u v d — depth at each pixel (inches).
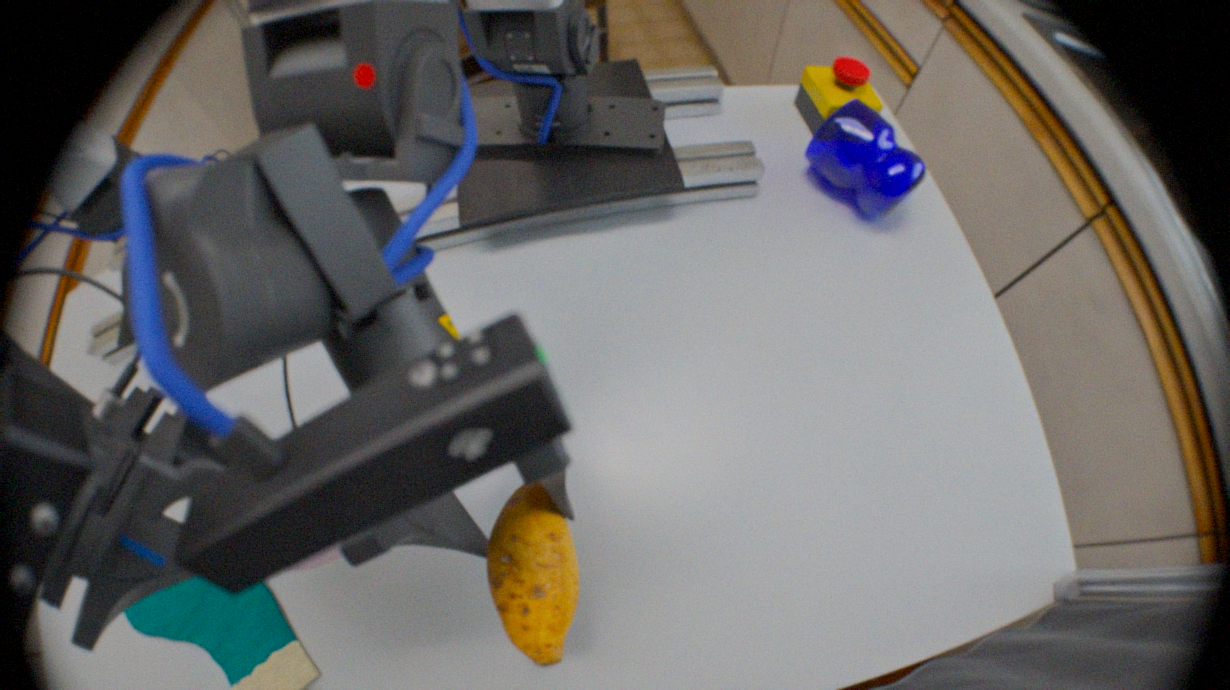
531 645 9.63
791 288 15.59
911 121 25.46
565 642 13.21
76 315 16.89
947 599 13.08
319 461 4.23
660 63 59.08
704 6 50.01
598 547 13.81
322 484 4.15
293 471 4.27
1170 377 12.95
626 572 13.63
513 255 16.13
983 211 22.32
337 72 4.80
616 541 13.84
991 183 20.93
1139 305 13.85
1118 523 16.87
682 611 13.34
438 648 13.22
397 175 5.88
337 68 4.78
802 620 13.16
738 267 15.81
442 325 7.52
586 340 15.30
